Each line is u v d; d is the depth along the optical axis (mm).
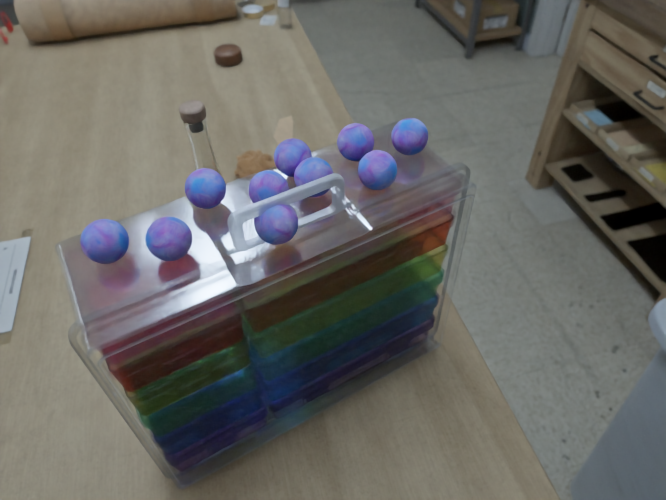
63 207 923
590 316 1820
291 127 1080
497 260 2018
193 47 1366
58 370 689
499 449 600
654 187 1672
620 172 2120
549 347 1736
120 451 610
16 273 809
